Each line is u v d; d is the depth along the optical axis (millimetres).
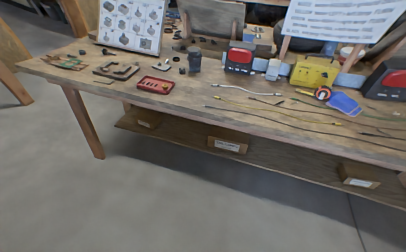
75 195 1565
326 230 1475
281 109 1004
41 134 1982
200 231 1422
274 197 1629
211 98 1043
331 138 878
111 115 2219
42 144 1898
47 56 1242
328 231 1471
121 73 1129
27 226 1423
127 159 1819
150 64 1260
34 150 1848
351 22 1048
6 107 2223
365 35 1067
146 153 1876
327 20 1064
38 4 4010
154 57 1328
